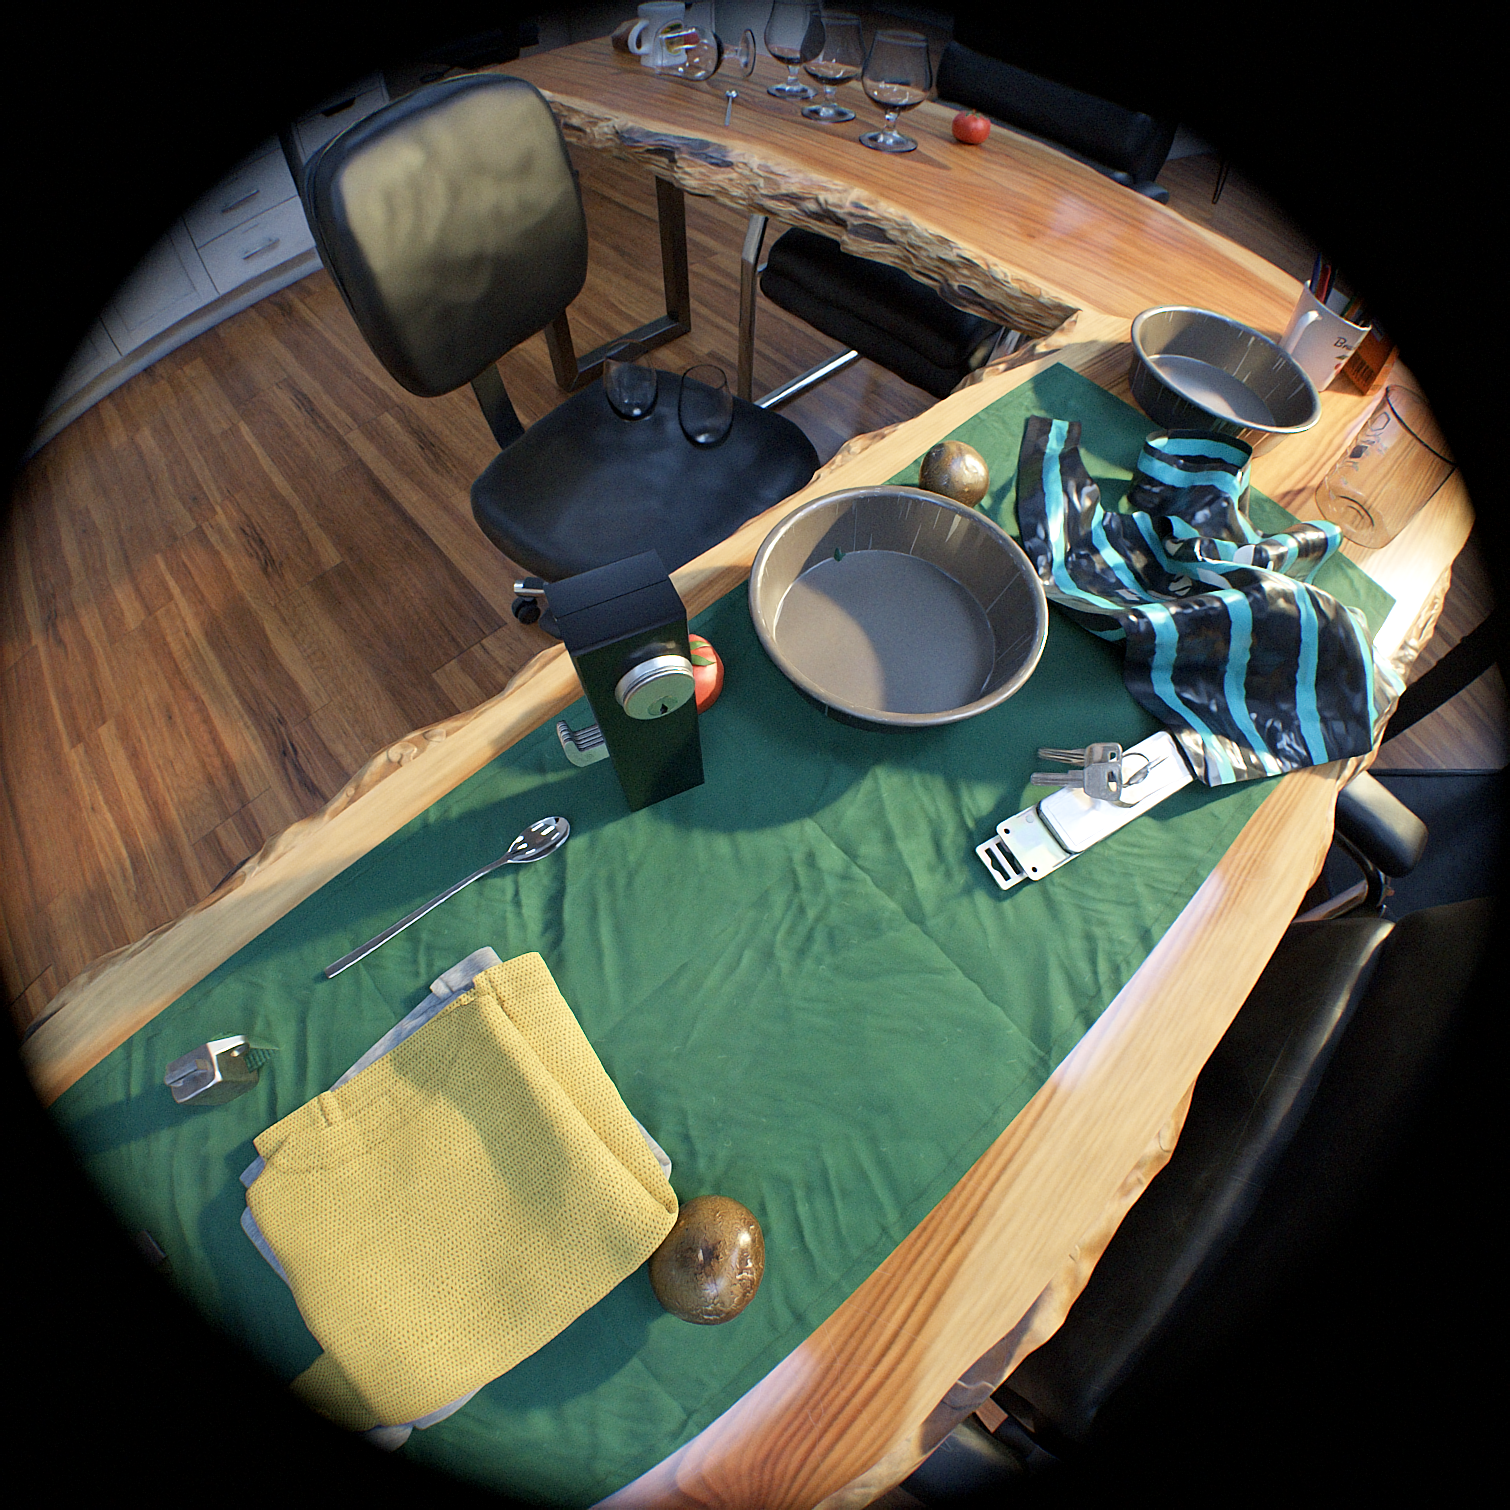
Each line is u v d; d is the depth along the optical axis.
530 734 0.453
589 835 0.422
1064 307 0.689
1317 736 0.444
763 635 0.426
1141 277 0.721
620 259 2.077
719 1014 0.376
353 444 1.695
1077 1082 0.359
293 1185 0.319
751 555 0.521
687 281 1.742
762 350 1.843
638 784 0.393
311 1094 0.354
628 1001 0.379
